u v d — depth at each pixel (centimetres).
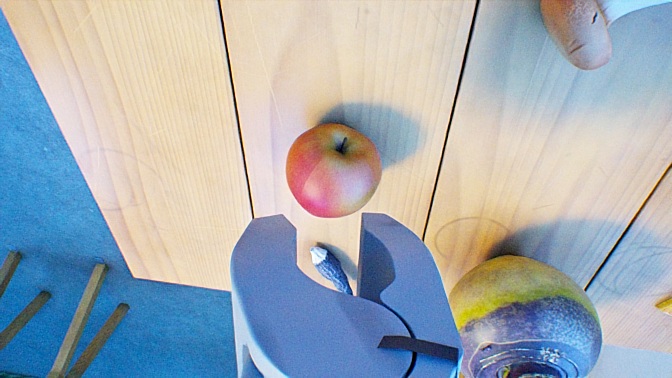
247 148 39.2
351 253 47.0
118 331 257.9
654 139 32.9
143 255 52.9
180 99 36.7
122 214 48.2
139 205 46.7
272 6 30.3
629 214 38.0
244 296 16.4
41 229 199.2
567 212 38.9
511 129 34.1
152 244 51.1
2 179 179.4
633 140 33.2
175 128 38.9
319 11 30.1
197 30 32.3
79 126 40.4
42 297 234.5
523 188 37.8
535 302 34.3
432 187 39.2
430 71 31.8
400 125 35.3
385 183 39.6
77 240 200.9
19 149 166.0
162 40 33.3
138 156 41.9
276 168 40.3
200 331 243.1
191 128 38.6
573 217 39.1
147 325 247.4
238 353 18.6
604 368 107.5
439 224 42.1
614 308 46.8
